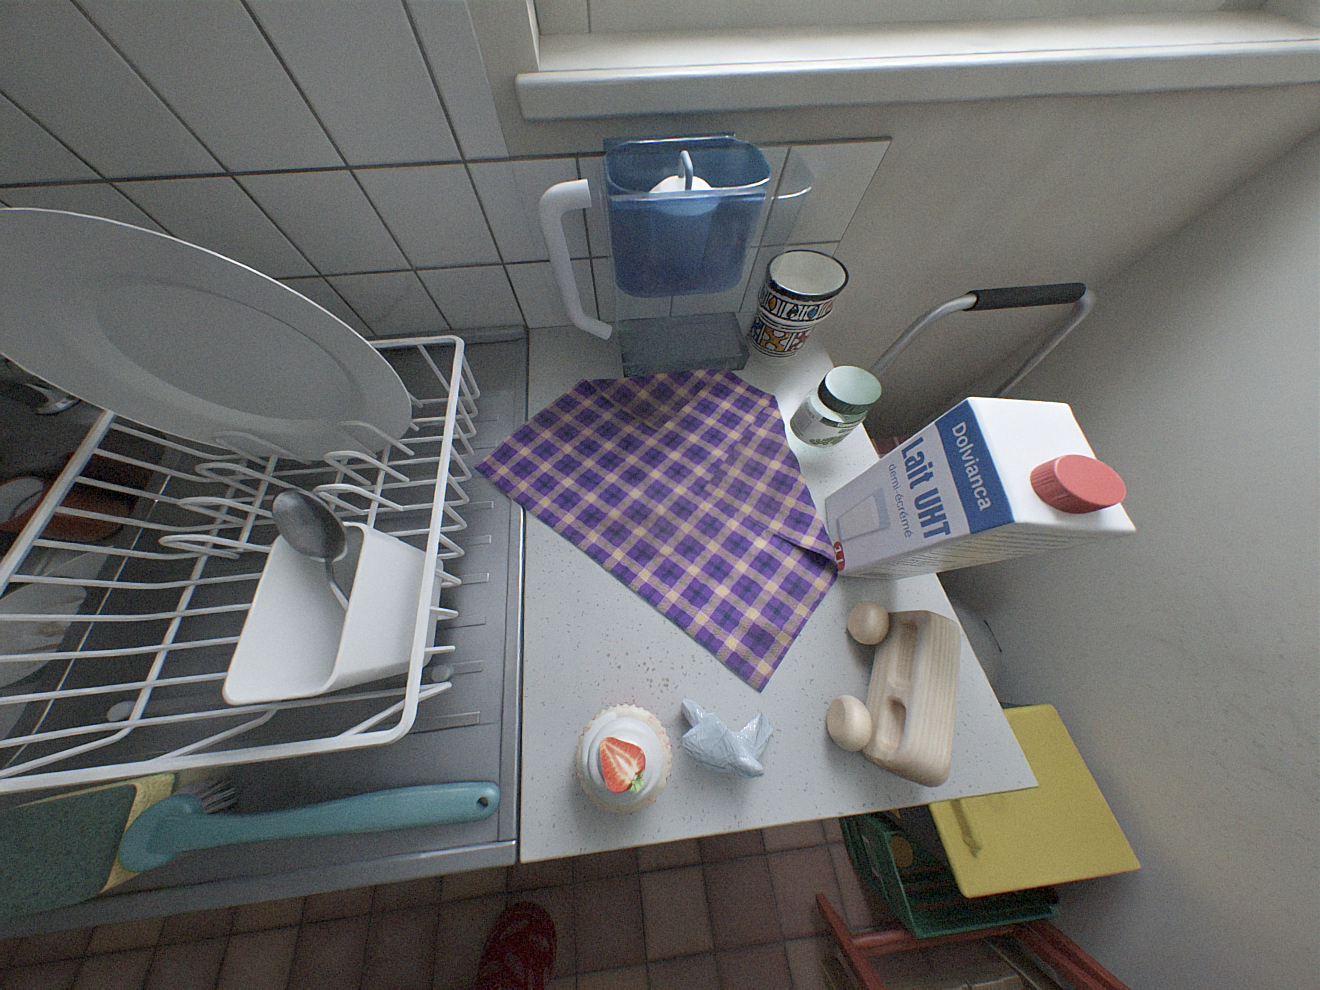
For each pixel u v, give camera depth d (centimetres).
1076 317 49.6
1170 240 49.0
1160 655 54.6
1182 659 52.5
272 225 35.4
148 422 32.6
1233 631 47.6
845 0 32.1
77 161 29.6
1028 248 48.1
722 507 38.3
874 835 78.2
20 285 22.4
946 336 62.8
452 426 32.5
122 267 22.2
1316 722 42.5
